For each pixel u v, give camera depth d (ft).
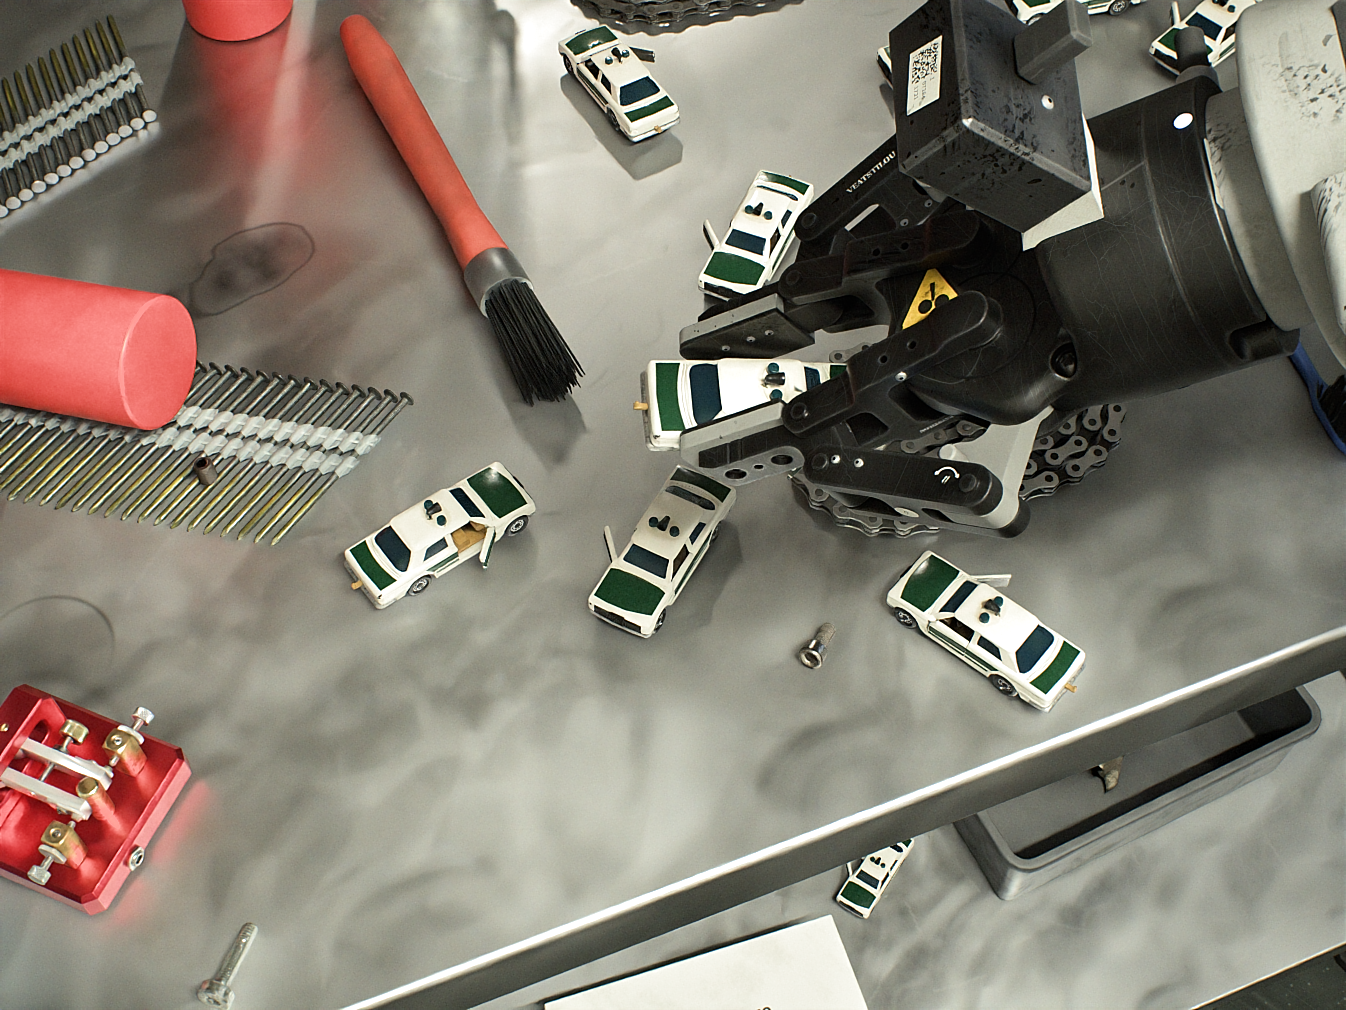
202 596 2.174
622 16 2.800
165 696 2.092
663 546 2.114
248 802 2.008
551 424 2.326
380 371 2.384
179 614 2.159
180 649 2.130
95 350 2.143
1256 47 1.266
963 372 1.466
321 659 2.119
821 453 1.515
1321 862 4.235
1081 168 1.256
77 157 2.610
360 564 2.135
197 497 2.249
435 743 2.050
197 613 2.160
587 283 2.473
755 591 2.167
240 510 2.238
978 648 2.055
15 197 2.563
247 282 2.485
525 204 2.567
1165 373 1.392
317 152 2.639
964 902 4.191
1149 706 2.067
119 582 2.188
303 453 2.289
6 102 2.718
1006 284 1.473
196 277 2.492
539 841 1.975
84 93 2.706
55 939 1.914
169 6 2.848
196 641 2.136
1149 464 2.273
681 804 2.000
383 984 1.880
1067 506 2.236
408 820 1.993
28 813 1.946
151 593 2.178
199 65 2.761
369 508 2.250
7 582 2.191
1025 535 2.211
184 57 2.773
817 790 2.008
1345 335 1.272
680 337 1.690
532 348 2.319
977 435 2.300
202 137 2.663
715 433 1.611
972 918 4.167
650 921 1.980
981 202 1.270
